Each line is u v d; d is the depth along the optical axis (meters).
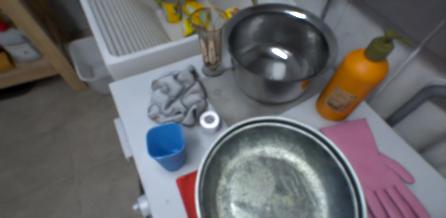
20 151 1.420
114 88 0.625
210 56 0.601
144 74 0.653
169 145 0.521
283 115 0.602
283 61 0.687
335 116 0.575
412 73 0.562
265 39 0.680
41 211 1.264
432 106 0.554
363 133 0.567
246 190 0.497
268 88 0.526
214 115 0.553
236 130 0.497
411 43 0.415
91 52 1.687
